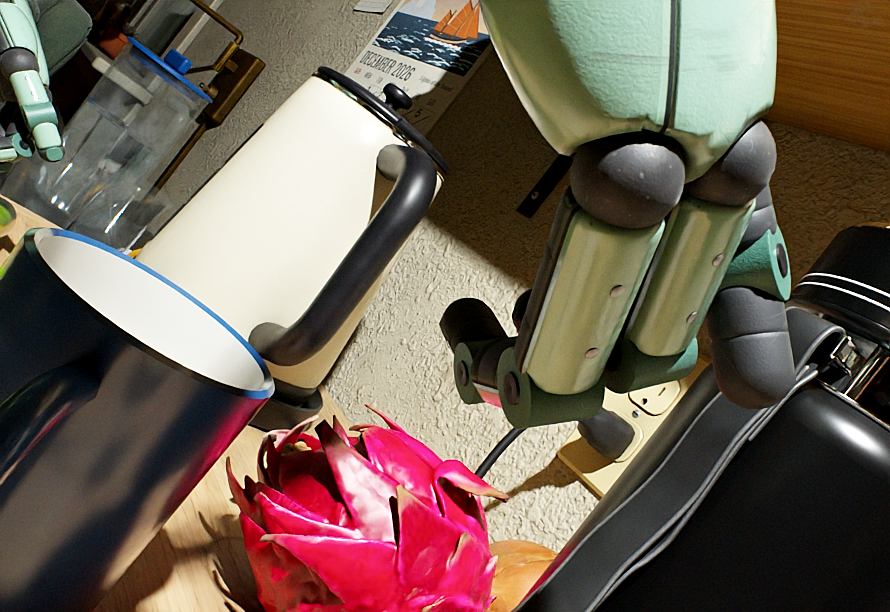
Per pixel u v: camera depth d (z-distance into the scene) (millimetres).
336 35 1168
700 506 186
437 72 909
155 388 196
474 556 301
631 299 112
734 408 185
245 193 497
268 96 1225
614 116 95
